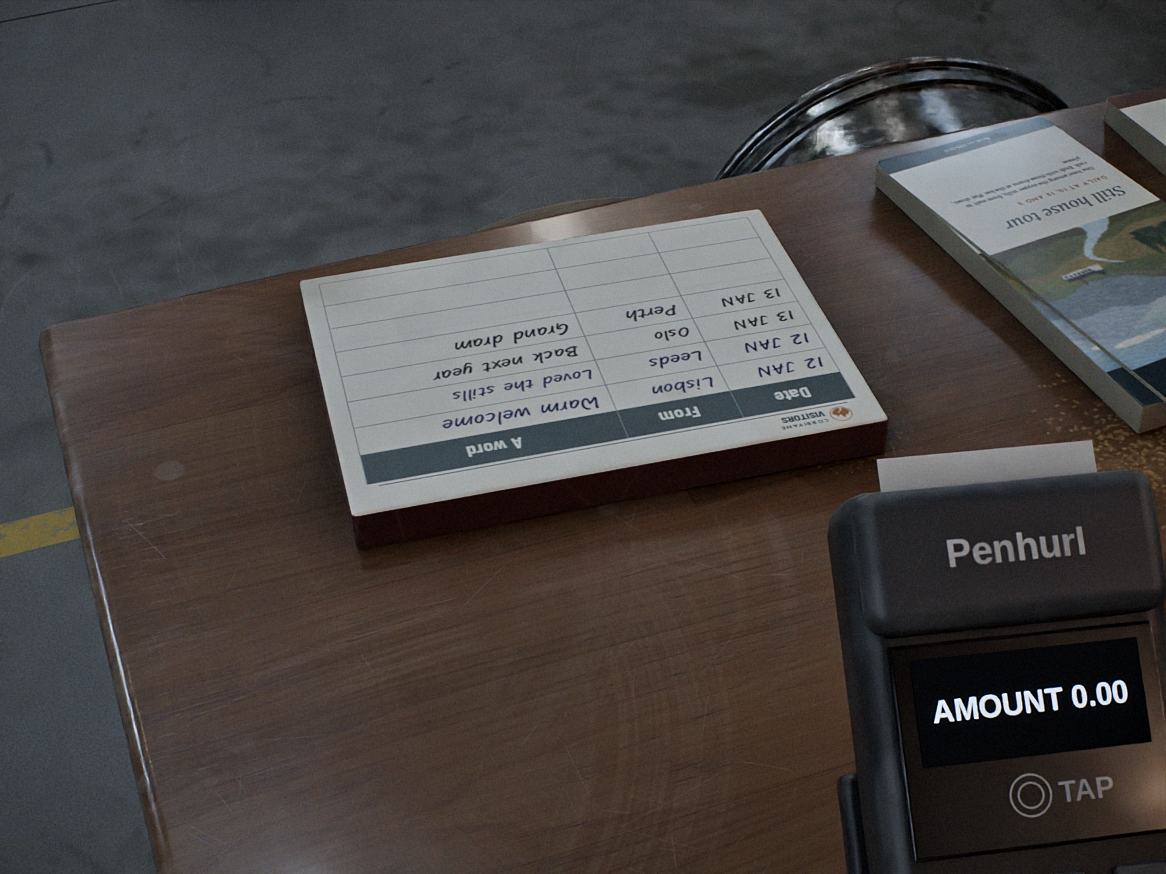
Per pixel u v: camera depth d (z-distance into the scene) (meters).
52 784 1.825
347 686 0.626
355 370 0.736
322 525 0.691
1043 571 0.444
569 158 2.771
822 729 0.608
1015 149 0.870
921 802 0.436
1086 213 0.825
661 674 0.629
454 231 2.616
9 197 2.714
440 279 0.786
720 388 0.723
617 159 2.767
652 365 0.736
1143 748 0.442
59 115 2.910
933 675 0.443
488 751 0.602
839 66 2.994
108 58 3.062
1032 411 0.738
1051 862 0.436
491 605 0.656
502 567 0.671
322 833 0.576
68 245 2.607
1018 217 0.823
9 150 2.825
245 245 2.597
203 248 2.593
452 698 0.621
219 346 0.781
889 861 0.437
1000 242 0.807
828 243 0.837
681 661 0.633
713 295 0.774
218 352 0.778
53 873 1.738
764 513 0.693
